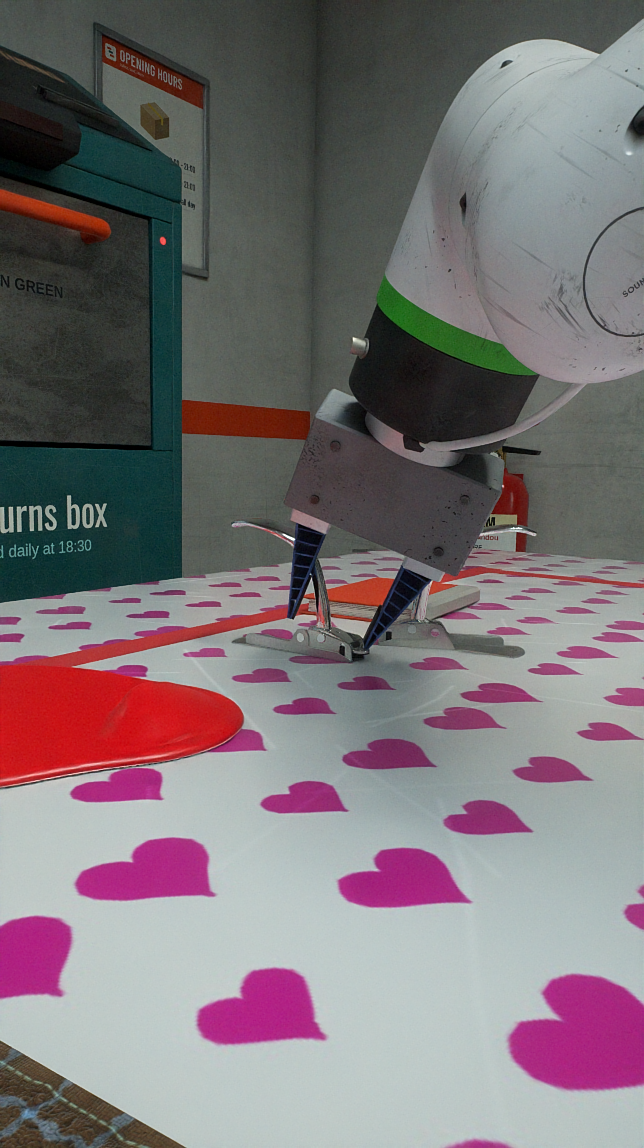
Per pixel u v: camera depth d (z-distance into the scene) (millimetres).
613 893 275
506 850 304
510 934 250
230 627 696
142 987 221
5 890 269
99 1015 210
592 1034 206
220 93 2043
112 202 1148
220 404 2140
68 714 437
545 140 286
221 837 310
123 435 1200
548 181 281
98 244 1139
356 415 515
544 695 510
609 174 272
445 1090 187
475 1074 192
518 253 288
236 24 2063
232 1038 202
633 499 1898
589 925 255
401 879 281
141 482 1234
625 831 322
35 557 1105
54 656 583
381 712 468
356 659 587
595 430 1936
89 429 1153
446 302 423
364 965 233
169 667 560
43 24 1659
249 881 278
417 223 427
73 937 243
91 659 576
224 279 2111
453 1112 181
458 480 499
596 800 351
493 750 410
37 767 362
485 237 301
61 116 1005
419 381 448
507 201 292
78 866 286
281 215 2255
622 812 339
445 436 461
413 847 305
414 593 570
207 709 441
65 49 1702
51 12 1670
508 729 443
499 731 439
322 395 2396
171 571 1297
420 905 265
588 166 275
